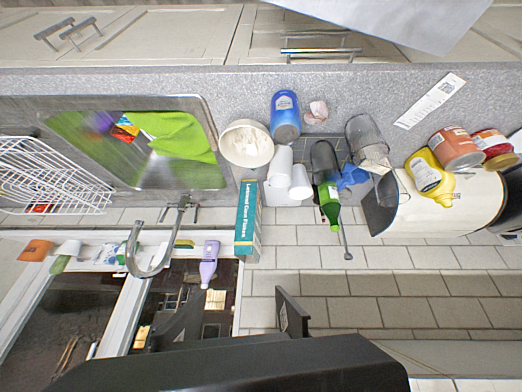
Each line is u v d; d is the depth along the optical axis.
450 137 0.438
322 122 0.409
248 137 0.486
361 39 0.557
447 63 0.360
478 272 0.711
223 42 0.537
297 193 0.590
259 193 0.717
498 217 0.633
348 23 0.303
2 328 0.772
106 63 0.469
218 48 0.513
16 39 0.593
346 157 0.560
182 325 0.083
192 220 0.847
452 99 0.396
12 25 0.672
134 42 0.566
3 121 0.454
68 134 0.508
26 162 0.572
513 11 0.691
